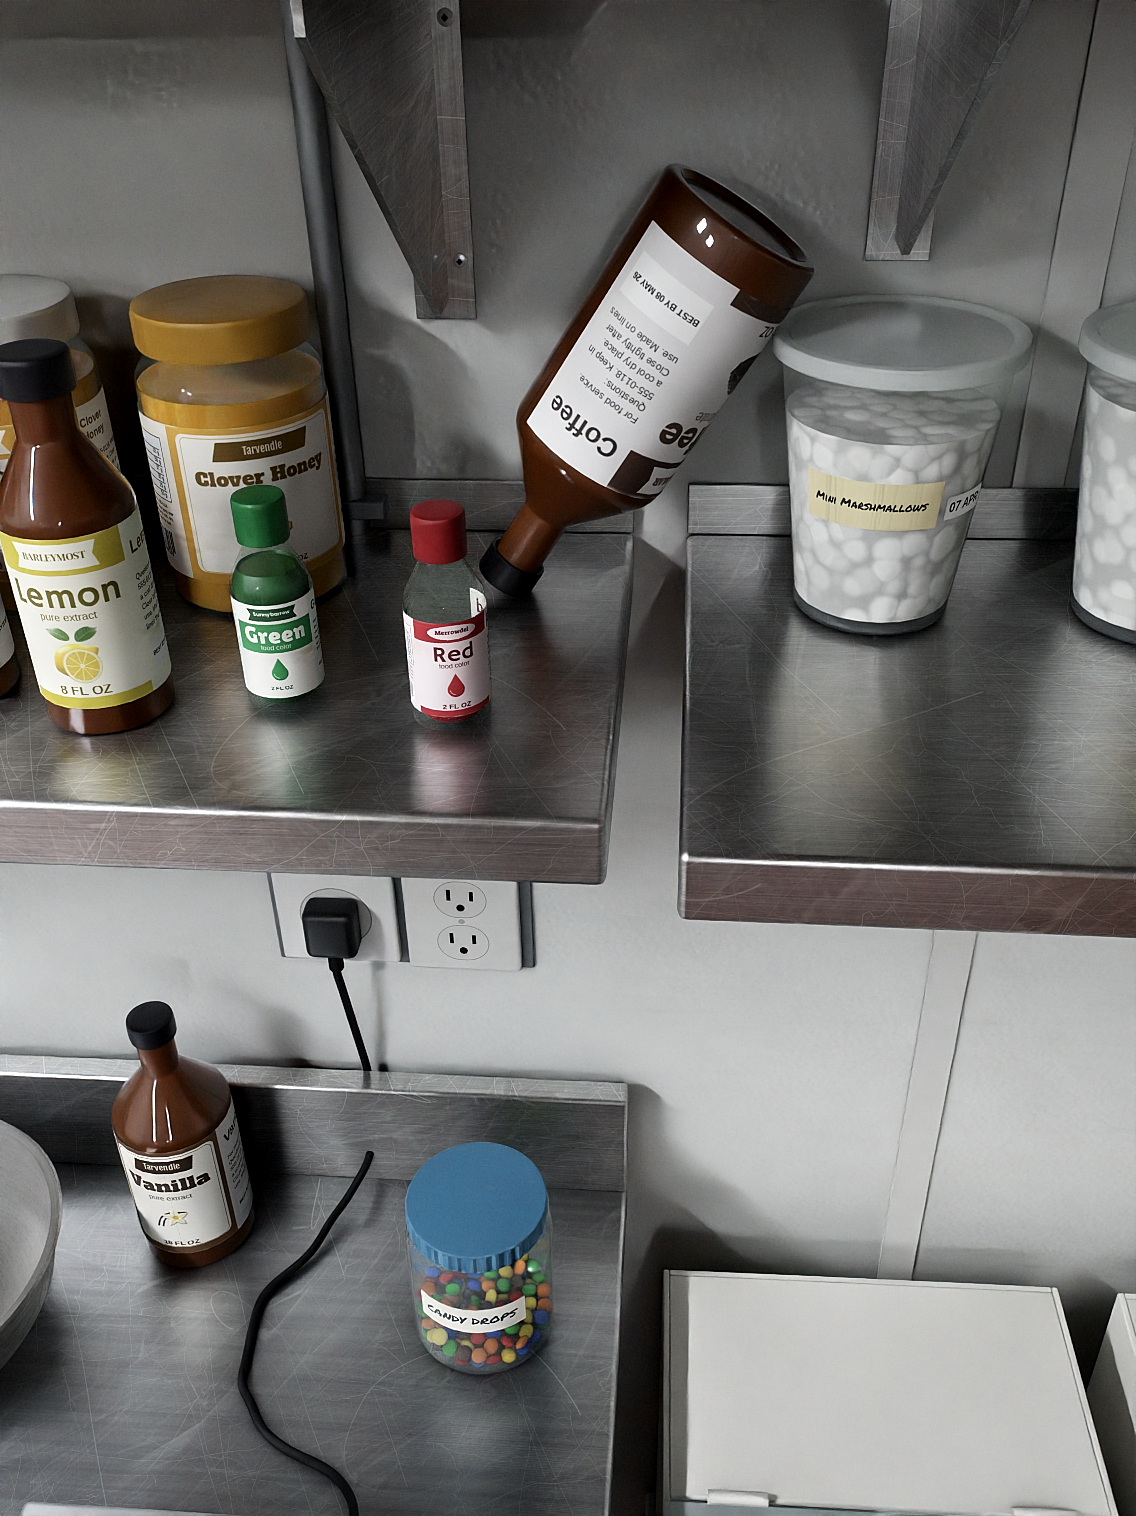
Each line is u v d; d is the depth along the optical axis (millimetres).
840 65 658
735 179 689
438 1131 1050
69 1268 1027
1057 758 597
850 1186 1097
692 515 784
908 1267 1141
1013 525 772
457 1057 1052
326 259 711
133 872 975
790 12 647
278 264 731
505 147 690
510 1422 922
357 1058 1062
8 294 678
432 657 601
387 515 799
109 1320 990
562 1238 1039
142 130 700
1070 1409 986
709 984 990
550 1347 966
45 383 552
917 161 633
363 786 589
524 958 985
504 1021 1027
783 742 611
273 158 702
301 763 605
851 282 712
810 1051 1018
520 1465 898
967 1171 1076
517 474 785
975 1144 1058
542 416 653
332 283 718
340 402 753
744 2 647
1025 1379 1005
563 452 650
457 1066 1058
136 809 582
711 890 555
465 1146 956
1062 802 571
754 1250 1150
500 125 684
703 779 589
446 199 701
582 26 657
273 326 649
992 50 481
